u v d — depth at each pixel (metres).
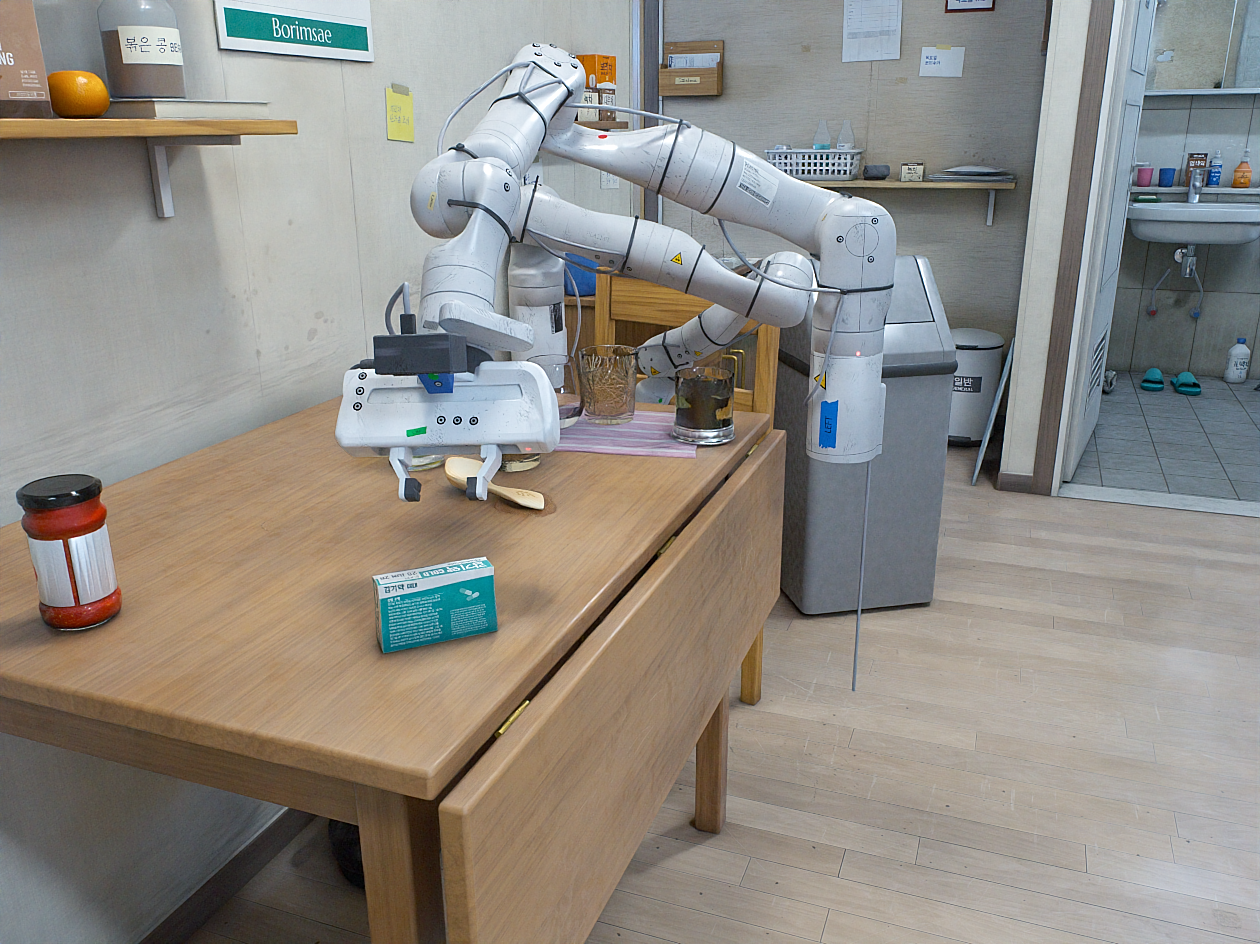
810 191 1.318
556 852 0.877
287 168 1.594
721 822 1.783
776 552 1.619
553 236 1.644
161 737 0.868
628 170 1.263
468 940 0.748
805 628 2.506
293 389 1.663
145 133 1.124
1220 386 4.736
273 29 1.524
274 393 1.621
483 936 0.759
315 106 1.640
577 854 0.926
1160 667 2.313
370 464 1.370
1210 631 2.474
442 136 1.131
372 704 0.799
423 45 1.902
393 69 1.824
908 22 3.792
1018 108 3.749
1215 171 4.716
